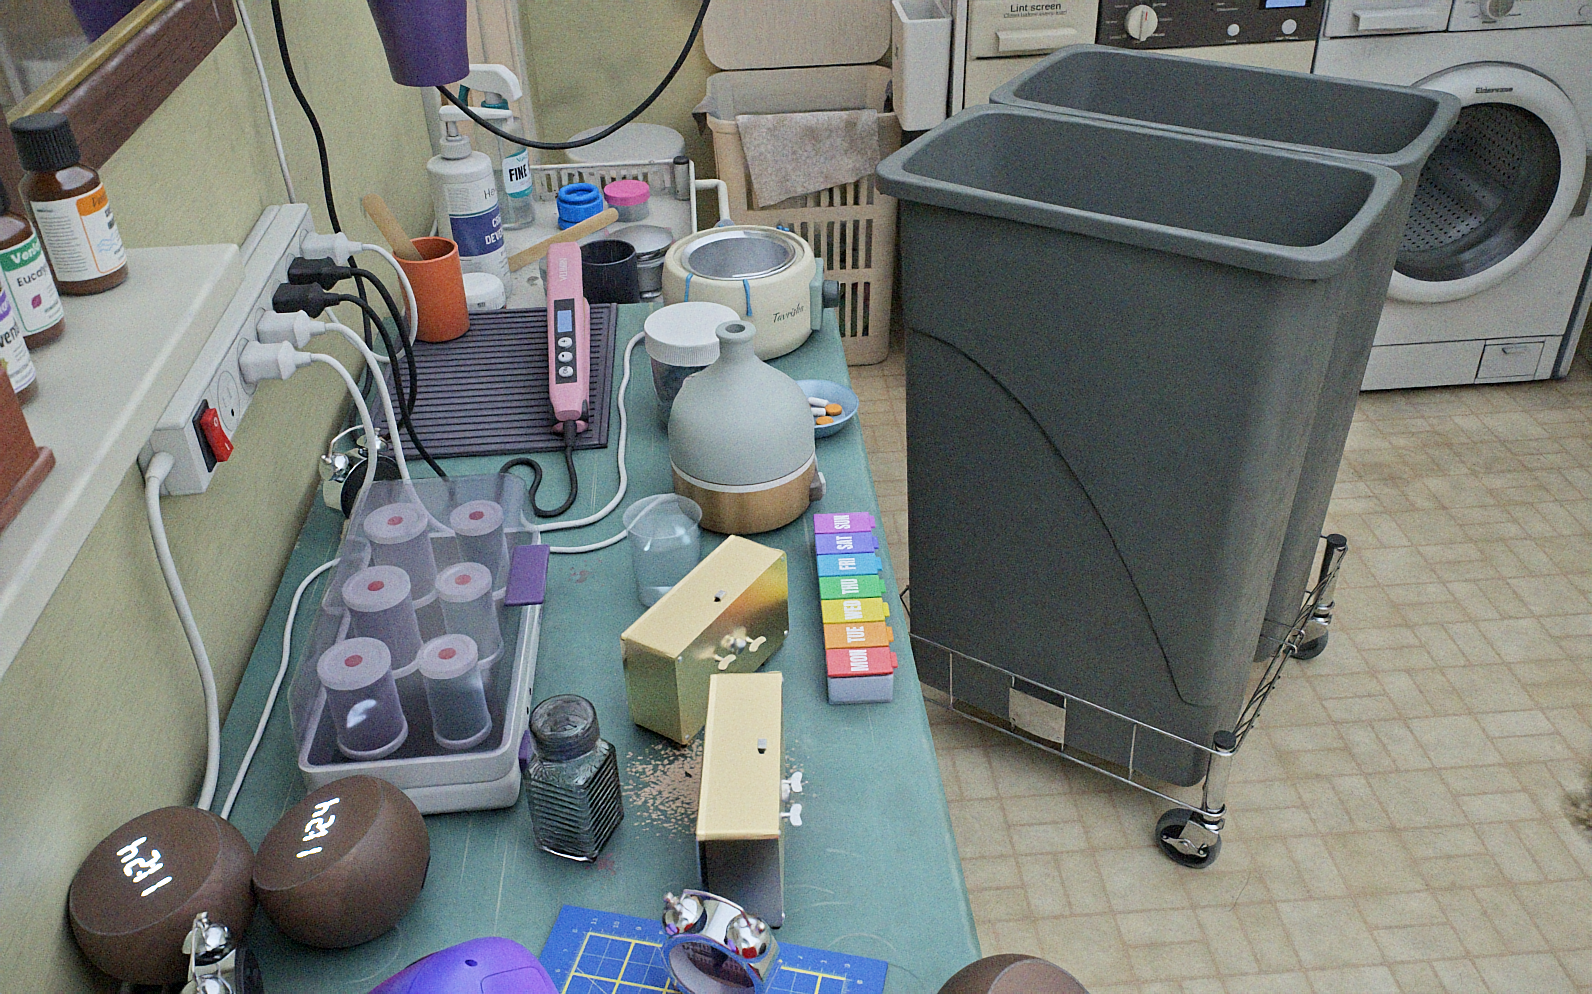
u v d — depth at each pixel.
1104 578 1.650
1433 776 1.928
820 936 0.740
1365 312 1.661
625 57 2.920
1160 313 1.427
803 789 0.828
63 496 0.445
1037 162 1.688
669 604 0.852
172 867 0.708
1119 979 1.669
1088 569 1.657
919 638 1.867
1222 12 2.332
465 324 1.328
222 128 1.009
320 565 1.034
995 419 1.622
